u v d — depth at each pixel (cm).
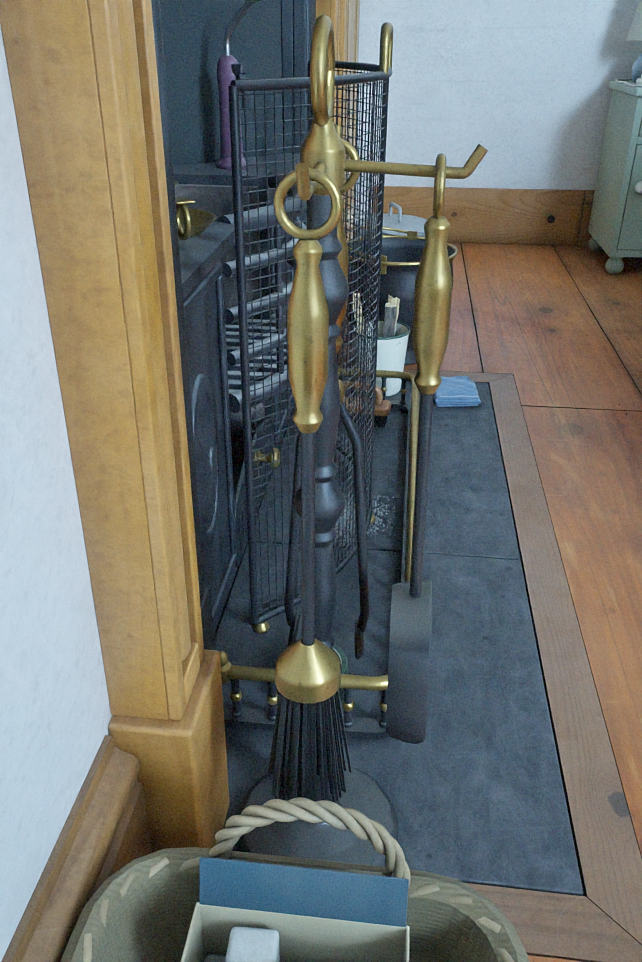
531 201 250.4
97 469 46.8
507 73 235.6
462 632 90.5
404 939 44.9
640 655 87.6
